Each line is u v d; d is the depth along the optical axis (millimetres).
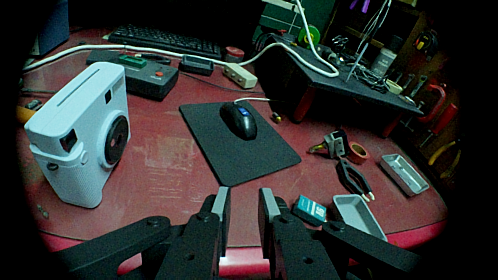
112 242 57
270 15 1007
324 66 517
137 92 395
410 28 887
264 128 429
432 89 482
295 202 296
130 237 60
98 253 50
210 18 983
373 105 700
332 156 414
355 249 58
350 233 66
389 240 288
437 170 459
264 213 88
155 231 65
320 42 1099
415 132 537
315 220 272
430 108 498
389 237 293
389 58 572
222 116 413
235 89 532
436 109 470
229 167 315
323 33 1078
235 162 327
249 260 218
